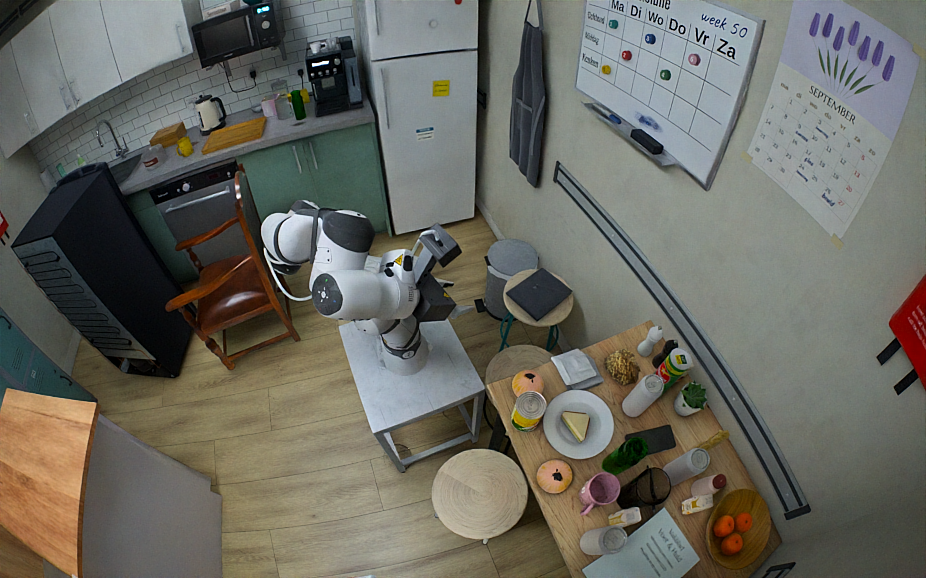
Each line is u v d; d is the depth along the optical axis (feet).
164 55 4.480
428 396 3.614
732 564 1.706
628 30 2.818
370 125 6.246
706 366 2.936
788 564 1.325
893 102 0.815
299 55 6.444
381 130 6.257
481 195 8.529
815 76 1.326
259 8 4.602
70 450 1.872
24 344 3.188
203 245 6.578
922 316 0.788
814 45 1.232
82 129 5.107
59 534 1.223
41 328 4.574
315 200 6.930
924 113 0.606
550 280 5.218
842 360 1.498
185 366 5.833
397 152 6.672
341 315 1.885
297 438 5.090
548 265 6.054
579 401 3.068
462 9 5.104
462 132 6.803
